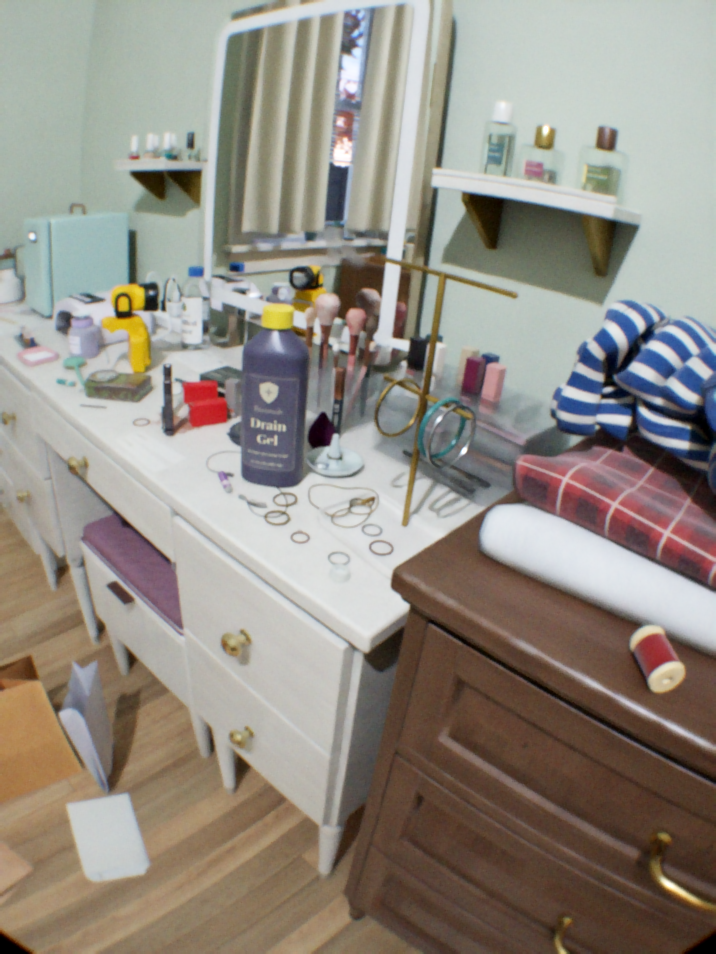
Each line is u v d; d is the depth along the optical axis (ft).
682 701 1.084
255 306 3.719
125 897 2.665
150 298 3.308
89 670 3.309
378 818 2.016
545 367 2.740
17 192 4.959
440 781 1.688
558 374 2.705
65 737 3.352
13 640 4.427
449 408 1.865
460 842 1.726
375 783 1.950
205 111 3.798
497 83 2.382
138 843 3.039
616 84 2.018
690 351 1.491
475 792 1.581
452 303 2.983
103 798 3.303
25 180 4.963
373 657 1.949
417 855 1.939
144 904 2.653
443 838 1.780
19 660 3.347
